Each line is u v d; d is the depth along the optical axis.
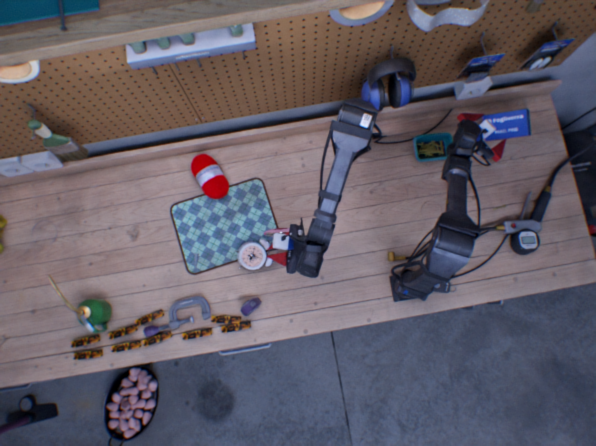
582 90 1.666
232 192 1.460
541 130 1.489
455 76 1.311
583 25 1.135
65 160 1.239
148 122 1.260
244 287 1.415
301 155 1.481
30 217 1.456
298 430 2.197
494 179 1.463
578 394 2.211
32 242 1.443
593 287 2.294
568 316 2.272
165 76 1.043
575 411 2.199
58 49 0.542
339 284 1.414
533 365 2.236
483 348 2.251
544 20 1.082
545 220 1.441
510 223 1.400
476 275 1.415
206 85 1.117
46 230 1.449
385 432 2.192
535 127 1.490
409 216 1.446
